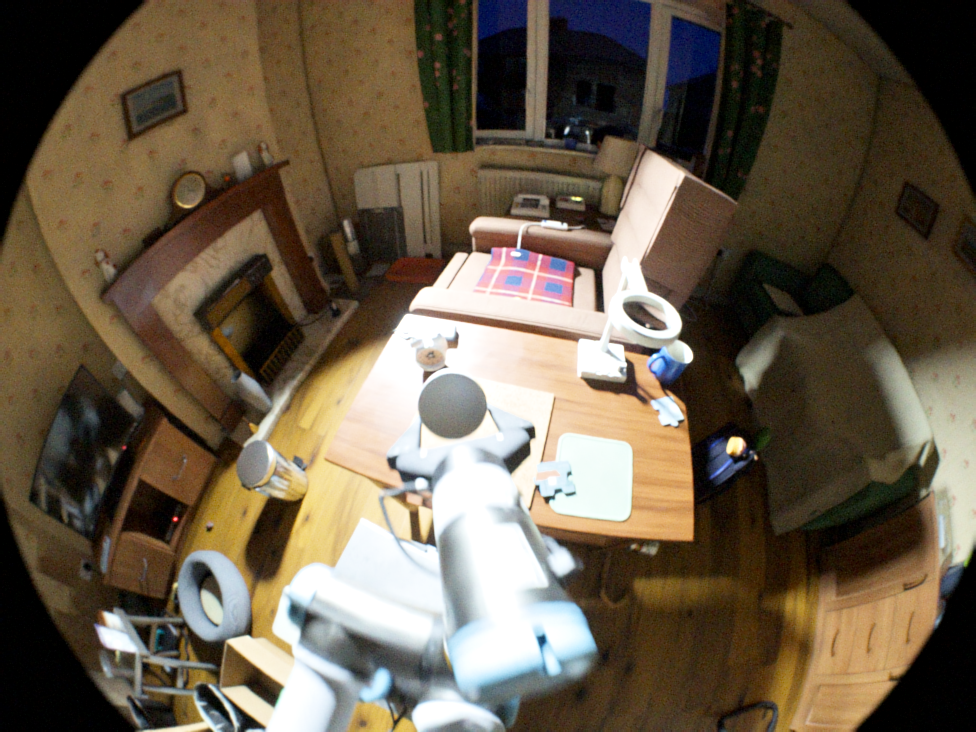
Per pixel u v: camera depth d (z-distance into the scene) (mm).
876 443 497
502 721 135
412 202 1902
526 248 1332
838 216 905
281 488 924
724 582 770
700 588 781
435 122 1371
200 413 1044
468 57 1030
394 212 1979
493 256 1288
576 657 70
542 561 120
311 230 1929
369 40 953
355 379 1486
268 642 593
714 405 1342
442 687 107
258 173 926
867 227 664
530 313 865
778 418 1059
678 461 554
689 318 1799
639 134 1333
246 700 286
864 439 561
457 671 74
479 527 138
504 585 101
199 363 1001
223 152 766
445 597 110
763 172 1057
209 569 649
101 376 505
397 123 1484
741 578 759
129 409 643
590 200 1584
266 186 1057
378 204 1975
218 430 1174
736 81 644
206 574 694
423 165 1713
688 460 553
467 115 1345
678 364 616
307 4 576
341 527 998
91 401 371
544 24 882
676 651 625
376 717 479
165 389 811
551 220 1363
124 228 409
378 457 577
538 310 874
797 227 1181
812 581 603
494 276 1217
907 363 455
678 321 412
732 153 1005
